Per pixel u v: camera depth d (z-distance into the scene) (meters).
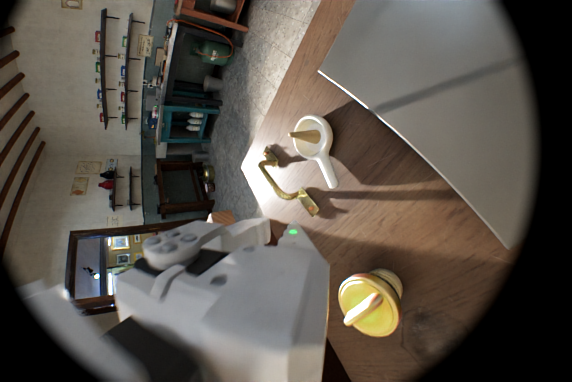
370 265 0.145
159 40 2.182
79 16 1.530
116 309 1.493
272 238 0.375
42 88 1.768
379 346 0.121
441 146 0.093
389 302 0.096
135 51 2.131
